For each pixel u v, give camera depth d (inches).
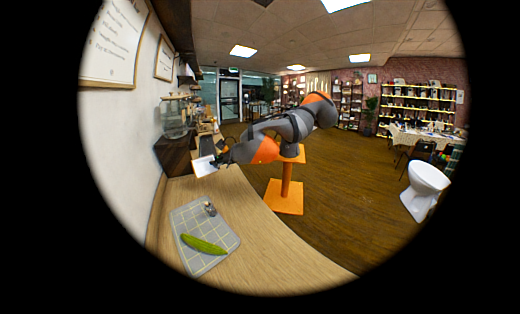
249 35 60.24
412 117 47.11
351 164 52.89
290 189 41.01
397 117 62.94
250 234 6.08
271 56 104.73
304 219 22.87
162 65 16.19
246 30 53.74
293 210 27.95
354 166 49.88
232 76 155.61
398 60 60.62
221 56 96.42
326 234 13.95
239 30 52.92
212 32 49.96
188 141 15.84
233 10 34.49
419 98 39.76
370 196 23.03
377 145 66.05
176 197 8.01
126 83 4.73
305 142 97.60
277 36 62.47
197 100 71.70
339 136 103.91
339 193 32.62
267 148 12.39
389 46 40.07
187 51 27.83
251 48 82.61
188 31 17.27
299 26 48.76
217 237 4.46
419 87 39.33
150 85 11.72
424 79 35.08
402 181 18.77
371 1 17.32
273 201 33.50
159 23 9.79
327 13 33.86
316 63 120.79
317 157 69.75
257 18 42.70
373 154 55.44
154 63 12.30
